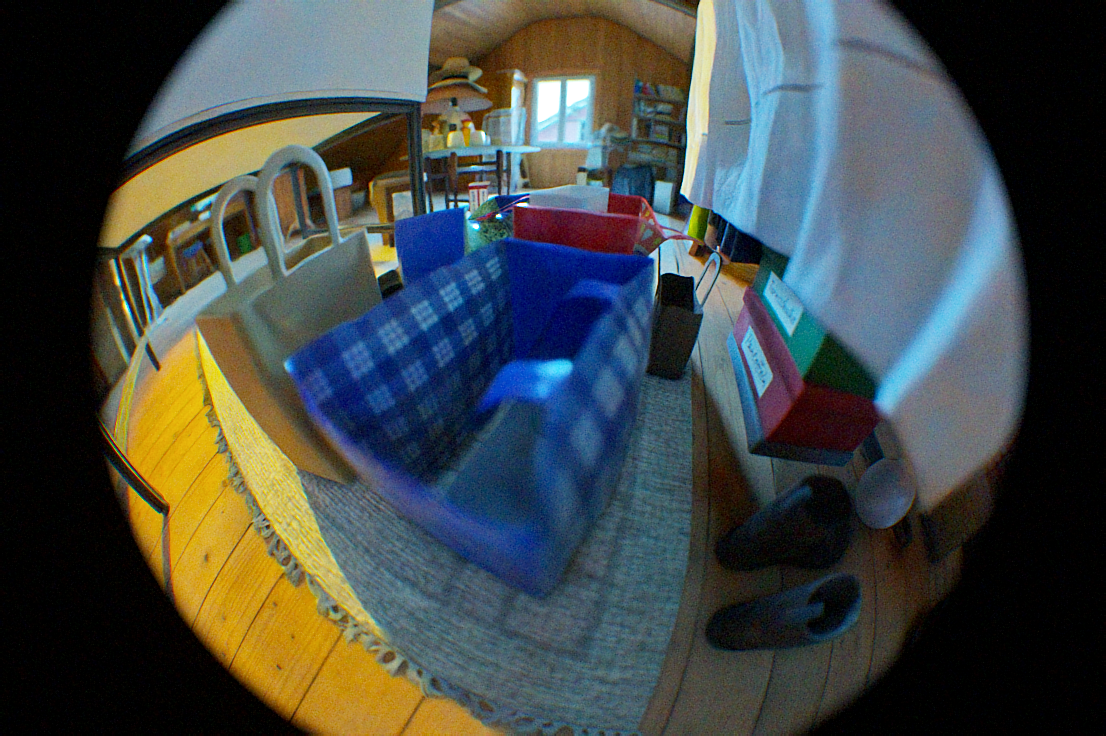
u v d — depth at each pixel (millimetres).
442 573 263
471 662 163
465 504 343
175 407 275
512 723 90
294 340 254
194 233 1111
